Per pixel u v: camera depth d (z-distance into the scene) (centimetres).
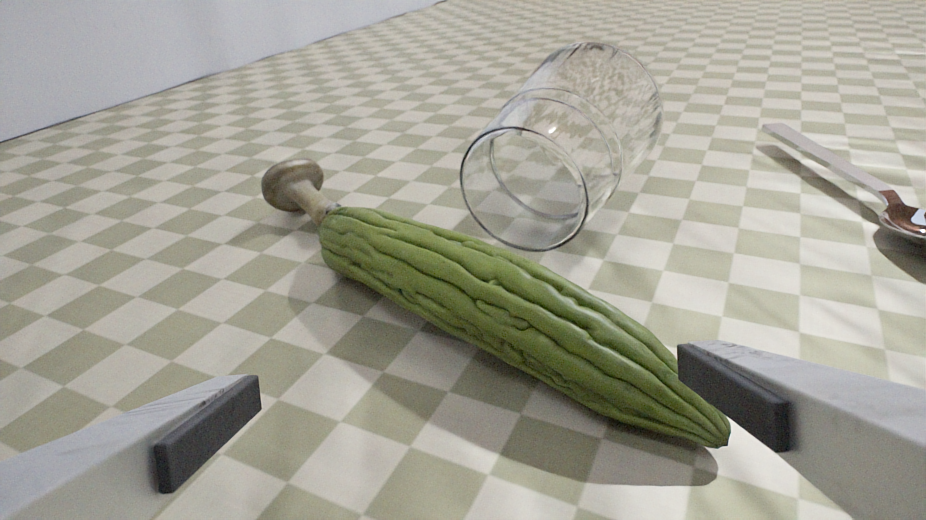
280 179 31.2
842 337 21.7
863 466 5.7
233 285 27.4
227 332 24.3
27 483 5.7
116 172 41.5
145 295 27.1
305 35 79.2
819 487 6.5
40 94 51.8
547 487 16.9
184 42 63.7
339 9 84.8
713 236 28.7
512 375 21.0
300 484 17.5
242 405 9.6
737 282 25.2
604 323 18.0
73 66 53.7
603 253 27.9
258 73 66.4
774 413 7.0
